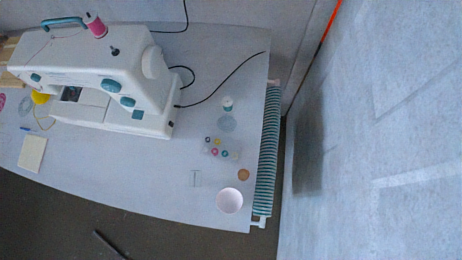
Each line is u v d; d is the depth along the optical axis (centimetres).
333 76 65.6
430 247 20.2
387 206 31.8
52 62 37.6
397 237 27.3
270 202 63.8
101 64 36.9
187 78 68.4
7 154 60.9
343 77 55.7
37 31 40.9
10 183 129.1
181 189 58.3
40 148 61.4
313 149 79.3
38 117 65.2
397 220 28.3
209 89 67.1
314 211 68.6
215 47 71.8
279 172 133.2
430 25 23.8
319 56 78.7
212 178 59.1
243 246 120.1
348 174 47.8
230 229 55.0
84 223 122.8
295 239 85.9
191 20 74.9
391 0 33.0
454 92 19.8
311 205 72.9
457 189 18.5
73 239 119.1
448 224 18.4
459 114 19.0
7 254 110.8
